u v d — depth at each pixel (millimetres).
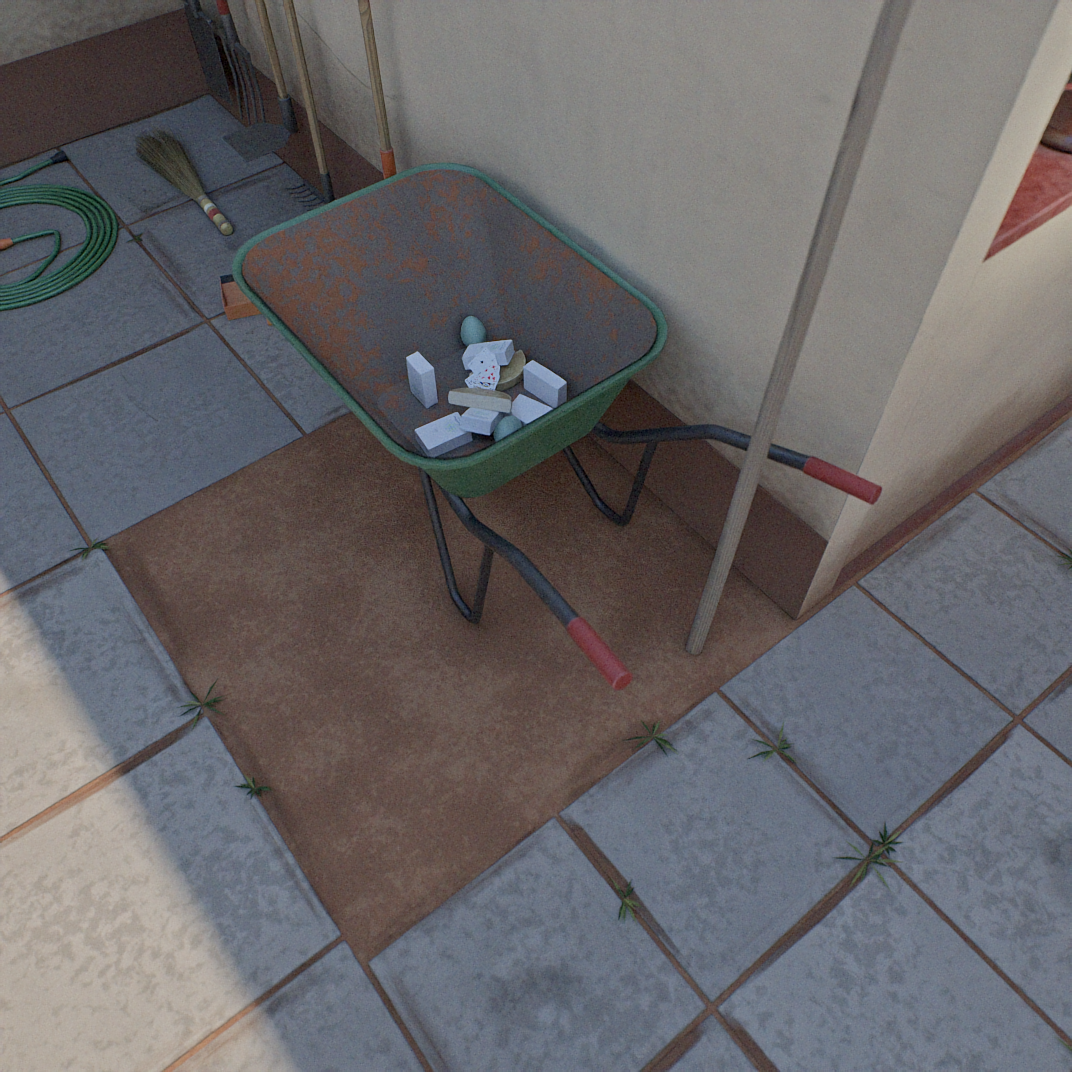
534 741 1950
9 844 1834
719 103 1518
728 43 1442
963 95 1187
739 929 1721
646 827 1836
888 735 1945
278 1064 1601
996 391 2040
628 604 2149
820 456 1760
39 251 2957
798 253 1545
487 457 1629
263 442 2460
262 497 2353
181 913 1751
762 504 1984
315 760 1931
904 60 1227
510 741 1951
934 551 2223
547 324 2069
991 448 2352
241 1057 1608
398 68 2294
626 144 1753
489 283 2167
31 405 2551
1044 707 1980
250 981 1680
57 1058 1613
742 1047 1611
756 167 1523
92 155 3278
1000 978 1669
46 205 3103
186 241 2980
